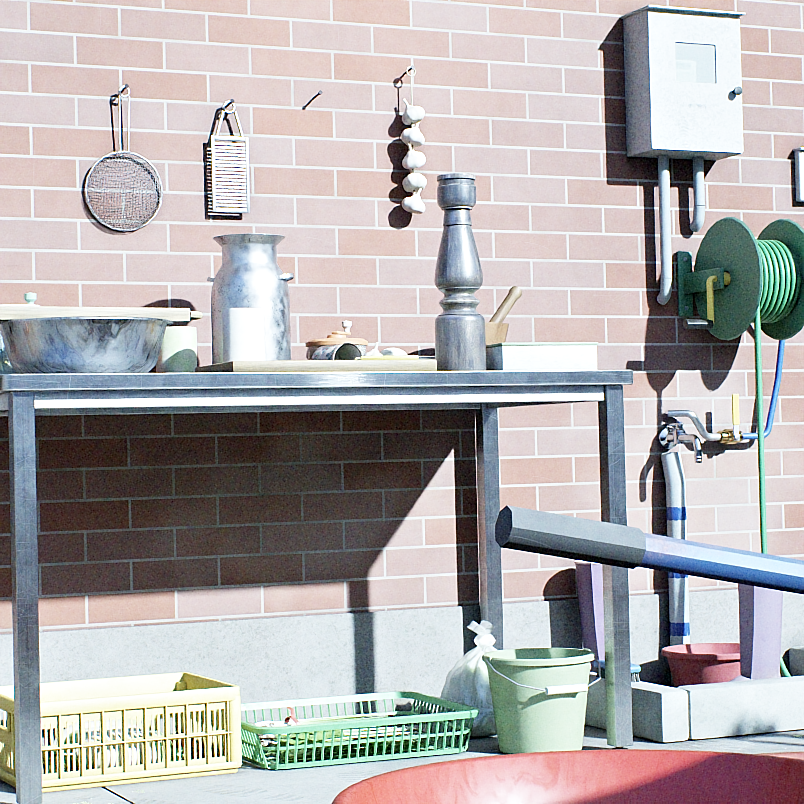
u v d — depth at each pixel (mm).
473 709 4052
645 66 4700
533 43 4690
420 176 4486
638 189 4798
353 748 4049
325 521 4434
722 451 4876
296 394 3728
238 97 4378
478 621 4571
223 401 3667
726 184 4904
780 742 4074
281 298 4062
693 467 4840
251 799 3557
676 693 4104
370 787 2219
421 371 3806
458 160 4599
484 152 4627
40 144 4190
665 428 4790
